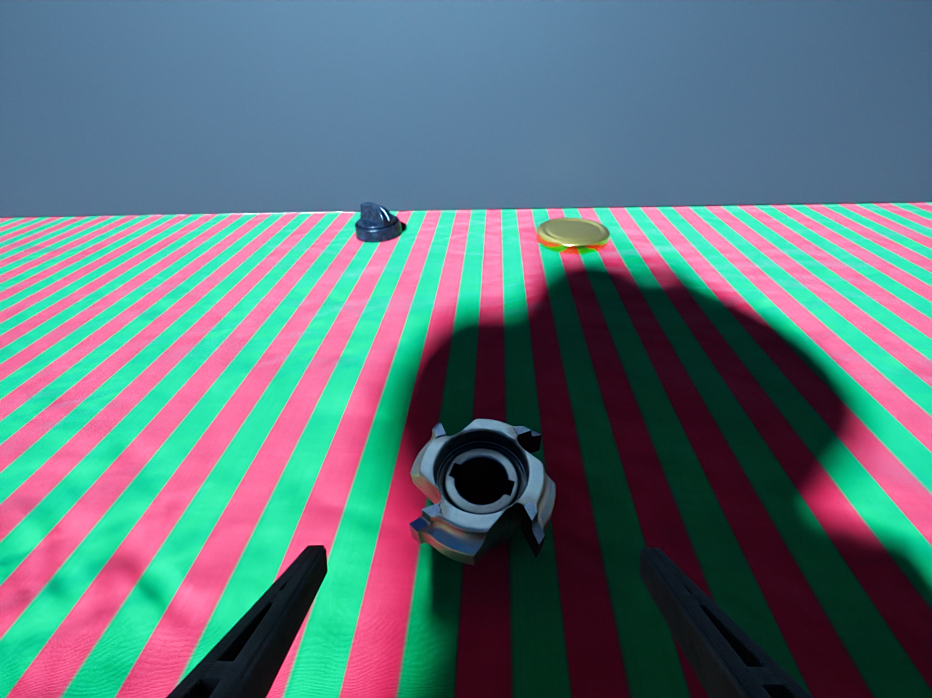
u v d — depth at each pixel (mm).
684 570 136
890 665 114
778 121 364
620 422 190
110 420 204
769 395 200
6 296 319
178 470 178
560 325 256
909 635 119
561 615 127
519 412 197
